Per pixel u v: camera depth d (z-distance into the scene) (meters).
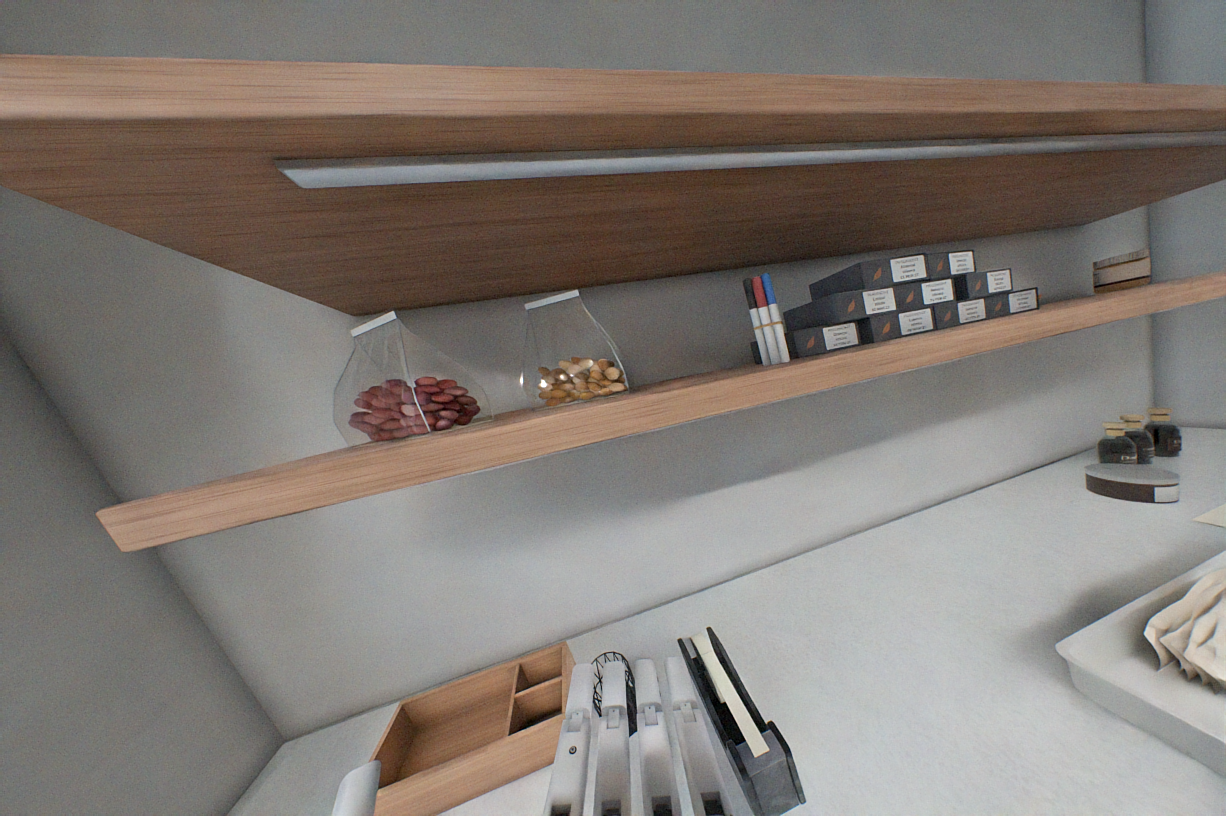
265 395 0.444
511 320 0.510
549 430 0.209
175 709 0.399
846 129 0.257
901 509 0.760
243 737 0.450
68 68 0.142
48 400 0.390
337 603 0.492
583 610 0.591
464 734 0.444
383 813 0.349
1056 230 0.788
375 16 0.429
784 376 0.248
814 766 0.343
